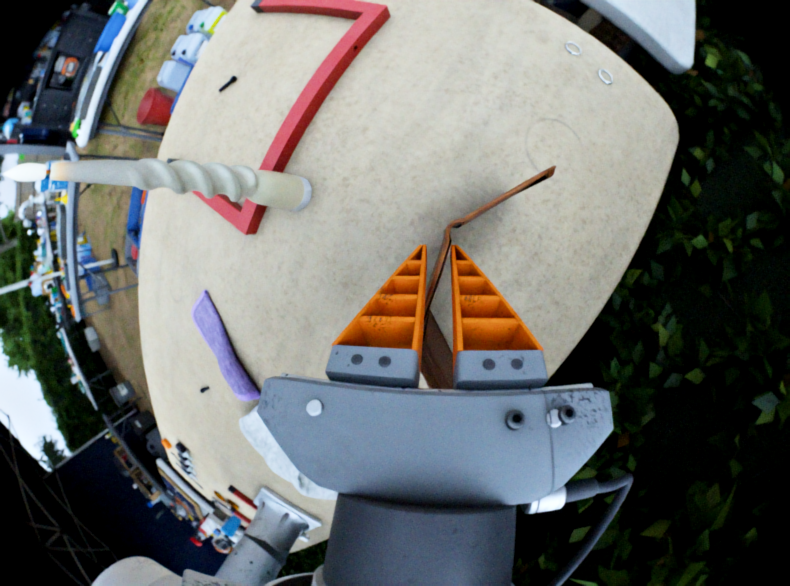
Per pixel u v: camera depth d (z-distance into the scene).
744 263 0.104
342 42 0.168
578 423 0.057
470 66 0.173
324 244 0.253
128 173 0.065
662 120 0.128
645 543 0.098
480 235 0.221
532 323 0.232
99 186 1.414
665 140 0.135
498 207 0.211
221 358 0.300
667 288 0.291
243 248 0.275
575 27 0.121
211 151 0.249
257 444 0.366
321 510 0.425
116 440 1.505
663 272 0.297
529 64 0.158
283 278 0.273
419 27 0.165
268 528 0.370
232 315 0.307
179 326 0.350
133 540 0.912
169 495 0.818
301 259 0.263
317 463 0.061
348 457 0.061
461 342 0.091
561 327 0.226
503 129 0.188
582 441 0.053
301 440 0.066
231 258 0.283
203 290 0.310
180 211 0.285
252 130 0.232
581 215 0.193
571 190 0.189
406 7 0.157
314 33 0.182
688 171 0.260
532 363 0.079
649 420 0.222
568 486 0.053
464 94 0.185
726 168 0.143
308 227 0.251
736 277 0.132
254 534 0.343
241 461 0.435
